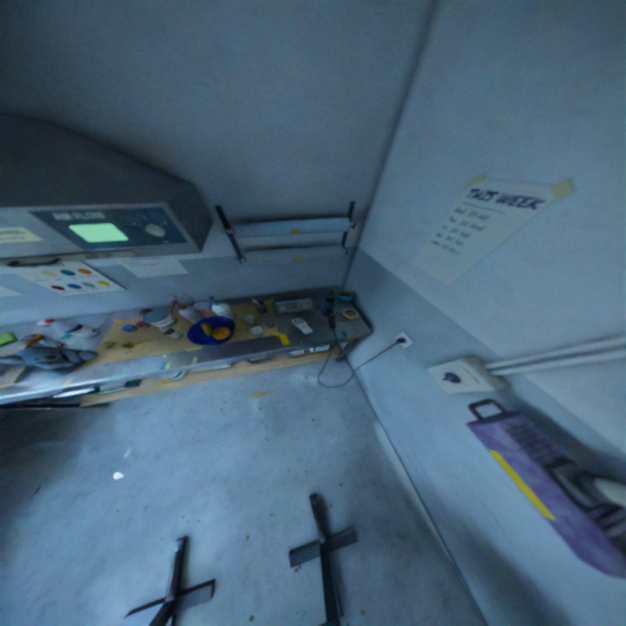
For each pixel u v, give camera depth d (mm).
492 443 356
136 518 962
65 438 1227
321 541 893
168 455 1164
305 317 1046
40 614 760
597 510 275
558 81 272
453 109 407
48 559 863
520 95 310
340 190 698
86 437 1232
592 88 248
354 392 1487
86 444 1203
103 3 319
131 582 819
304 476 1095
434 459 812
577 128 267
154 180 435
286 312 1073
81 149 376
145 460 1144
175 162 527
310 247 861
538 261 341
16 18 315
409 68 459
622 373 284
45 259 415
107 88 395
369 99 494
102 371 774
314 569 850
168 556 873
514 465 329
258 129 501
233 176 586
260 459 1154
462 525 745
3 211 321
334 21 380
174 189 451
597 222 271
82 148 383
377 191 716
